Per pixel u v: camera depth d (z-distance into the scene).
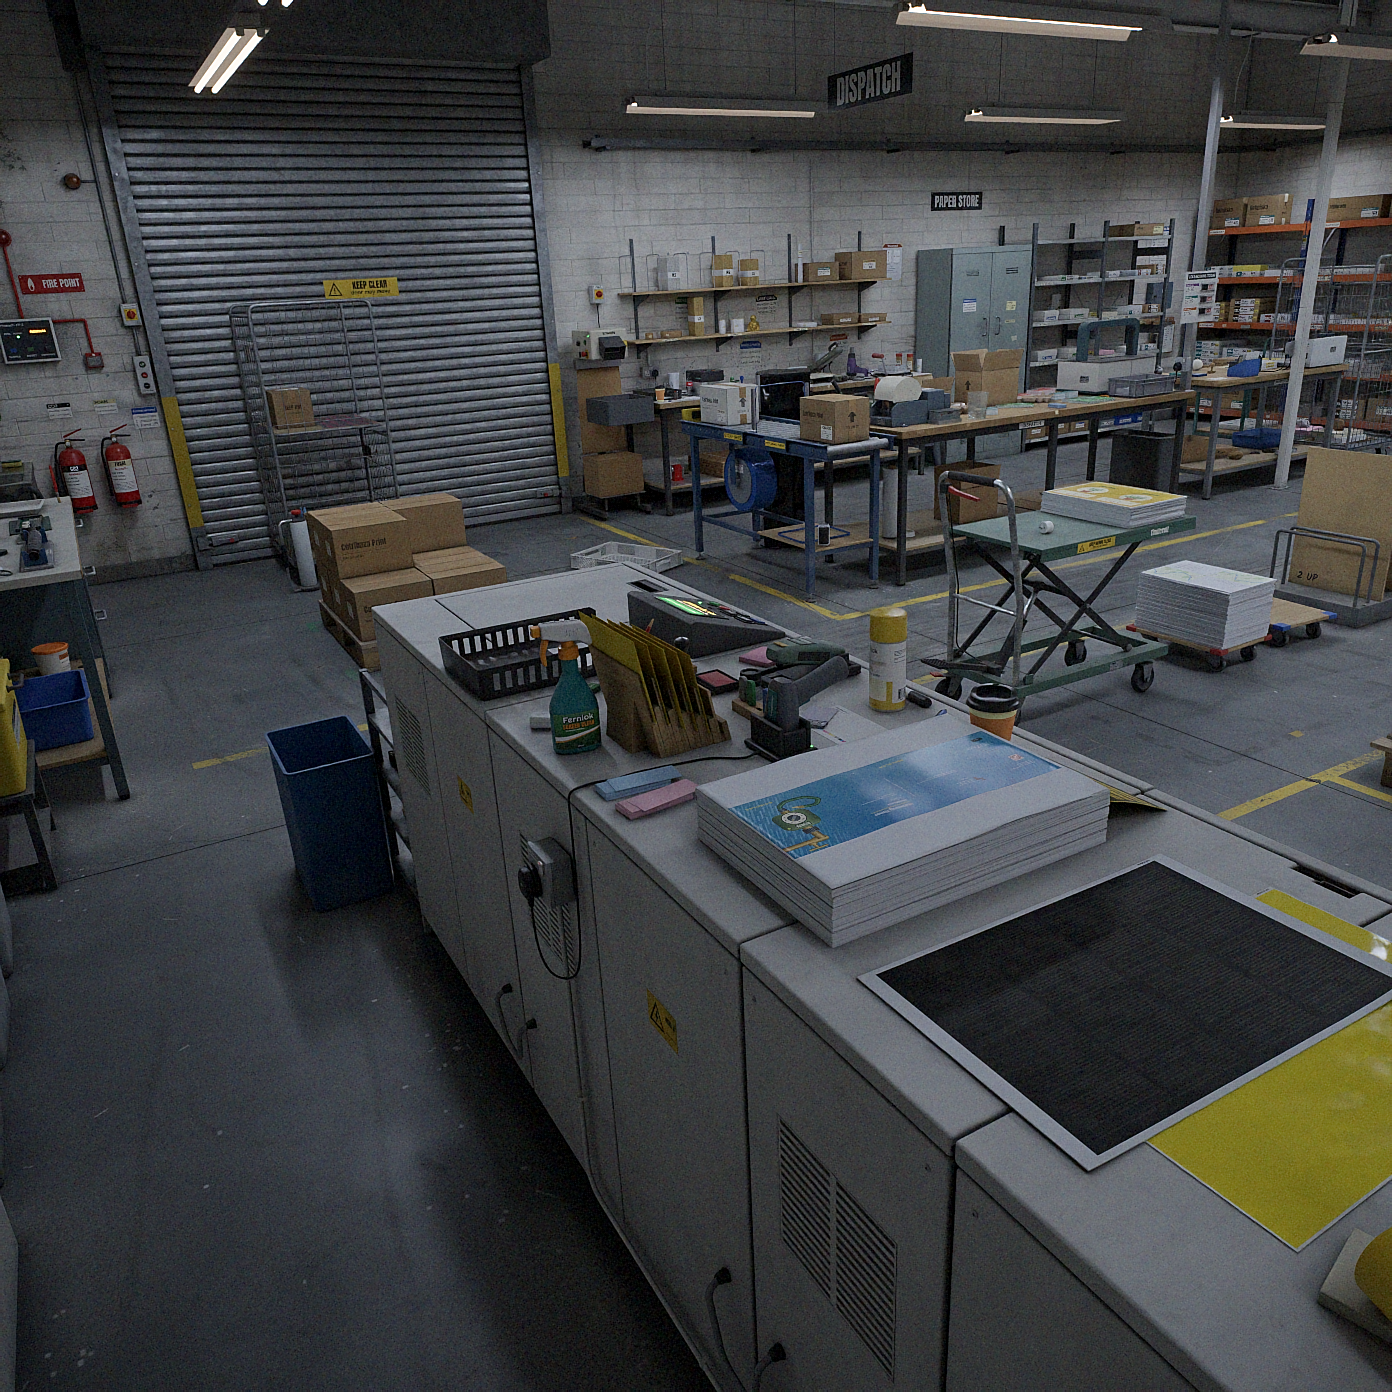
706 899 1.377
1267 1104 1.002
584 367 8.235
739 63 8.355
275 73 6.839
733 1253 1.524
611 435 8.536
